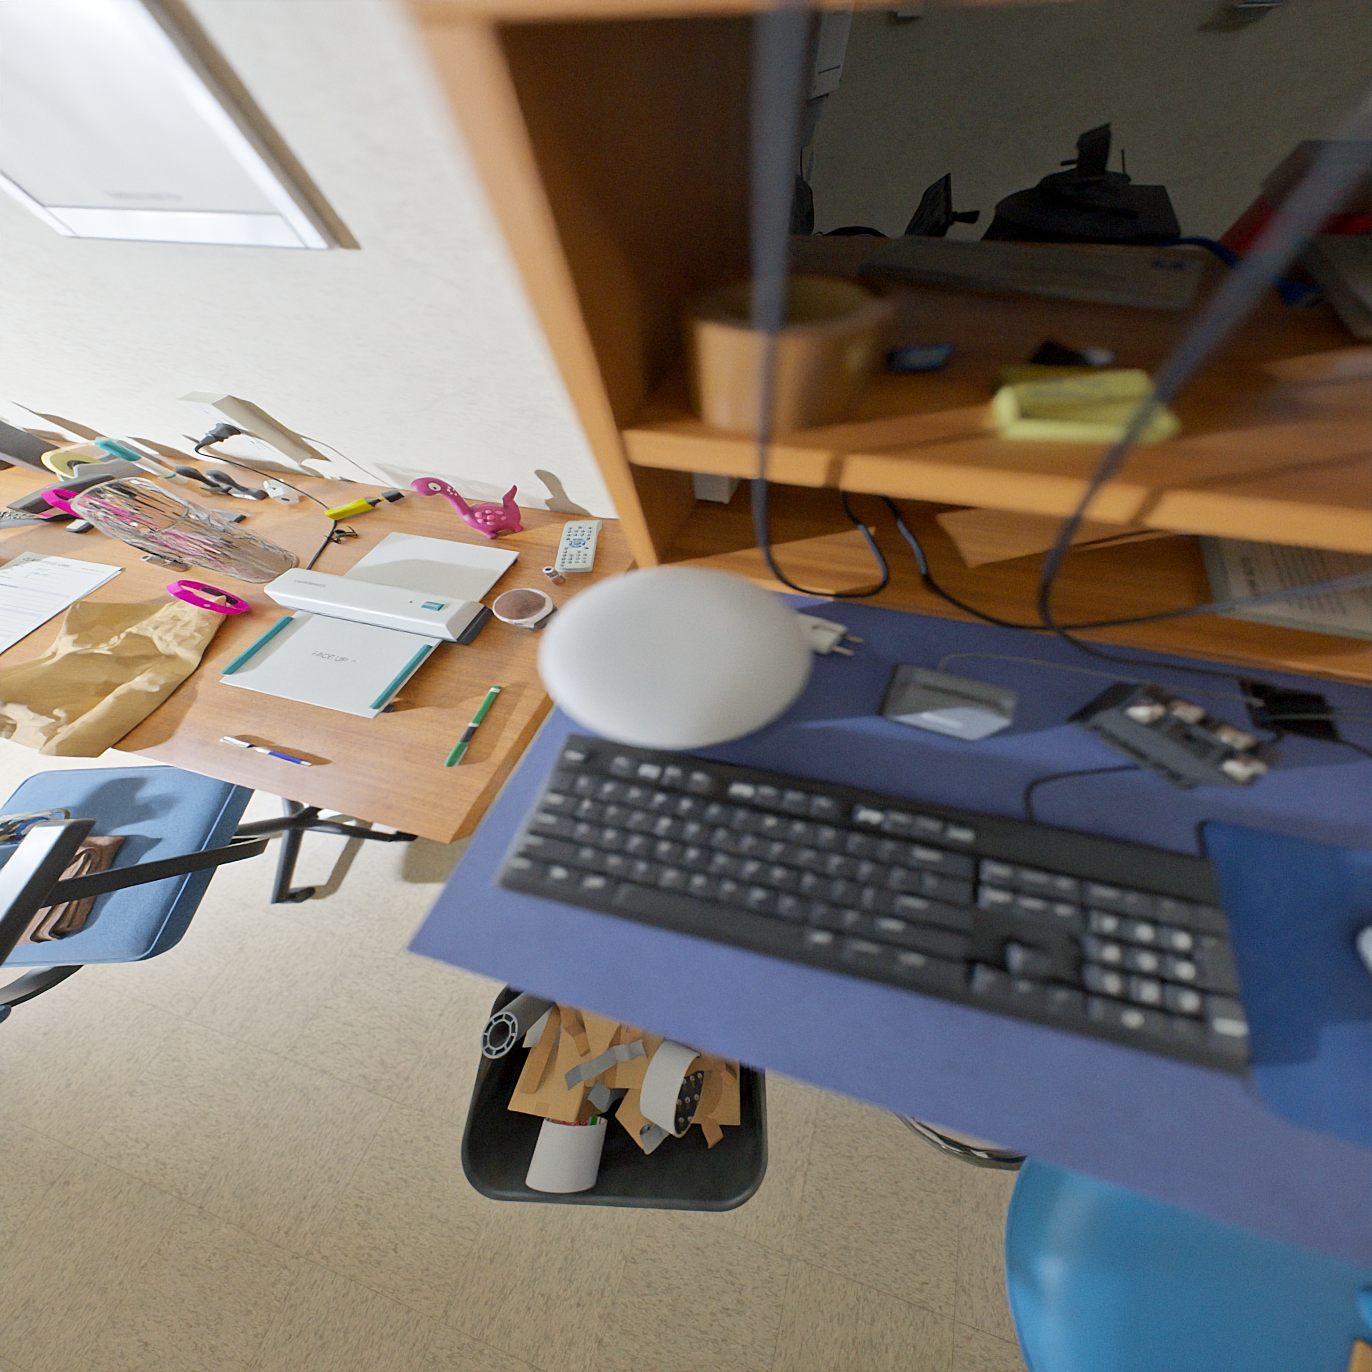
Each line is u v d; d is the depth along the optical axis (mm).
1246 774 224
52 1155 753
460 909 229
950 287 272
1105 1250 299
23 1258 692
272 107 230
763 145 232
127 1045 831
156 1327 652
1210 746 233
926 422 192
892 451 181
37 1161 750
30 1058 824
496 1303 654
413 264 301
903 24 826
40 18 208
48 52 221
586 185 124
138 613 533
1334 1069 184
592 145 121
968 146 962
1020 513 356
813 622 291
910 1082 188
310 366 430
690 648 172
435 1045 817
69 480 612
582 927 223
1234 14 744
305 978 880
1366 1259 159
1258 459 171
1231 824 237
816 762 266
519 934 222
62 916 565
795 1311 642
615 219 141
